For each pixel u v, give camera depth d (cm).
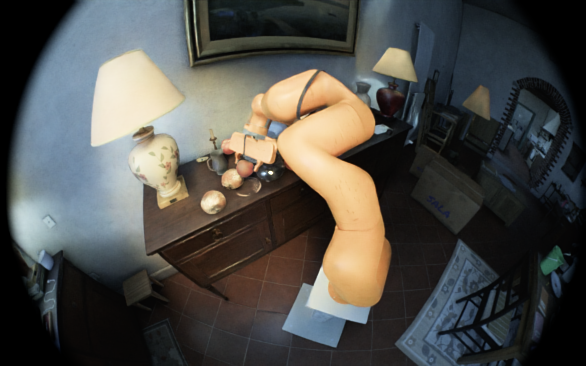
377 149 118.6
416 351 80.1
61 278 31.7
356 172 24.7
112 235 76.6
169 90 43.5
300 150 24.2
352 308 50.8
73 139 39.7
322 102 33.2
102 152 55.1
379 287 29.2
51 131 27.3
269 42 76.3
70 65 21.9
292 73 100.2
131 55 29.1
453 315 93.9
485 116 144.9
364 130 27.6
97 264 72.6
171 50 53.8
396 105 123.8
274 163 72.7
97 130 29.8
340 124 26.3
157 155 51.3
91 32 21.2
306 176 25.2
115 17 25.4
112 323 54.7
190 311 107.6
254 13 61.5
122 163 66.0
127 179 71.8
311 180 25.2
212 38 60.0
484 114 144.6
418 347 82.2
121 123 32.3
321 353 91.1
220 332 99.0
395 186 220.6
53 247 40.0
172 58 56.6
